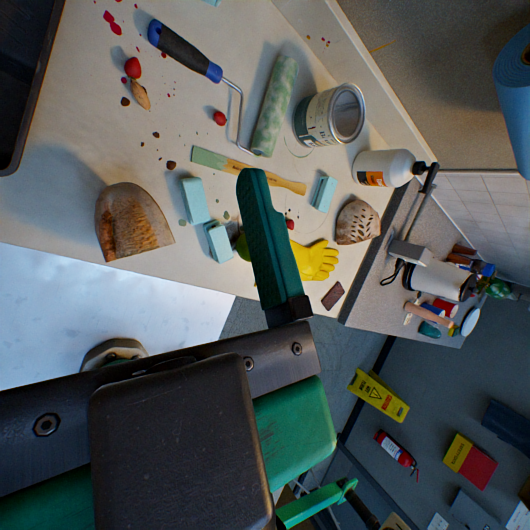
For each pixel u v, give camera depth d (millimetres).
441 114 607
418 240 1085
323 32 500
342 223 745
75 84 375
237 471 52
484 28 400
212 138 503
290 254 123
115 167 432
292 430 82
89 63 376
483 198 885
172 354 73
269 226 123
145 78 417
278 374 87
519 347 2342
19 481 52
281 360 89
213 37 450
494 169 724
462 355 2641
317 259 756
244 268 642
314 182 677
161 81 429
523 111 361
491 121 567
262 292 126
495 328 2497
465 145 677
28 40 318
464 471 2357
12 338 578
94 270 624
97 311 657
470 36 419
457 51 451
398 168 631
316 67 576
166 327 776
